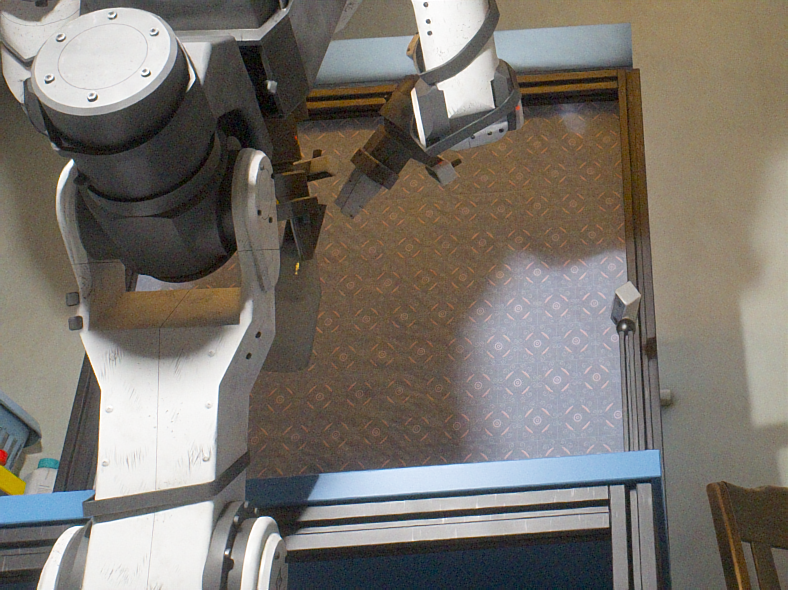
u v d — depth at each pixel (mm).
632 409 1624
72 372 2413
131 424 1096
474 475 1264
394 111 1736
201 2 1158
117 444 1091
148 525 1072
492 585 1566
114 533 1067
